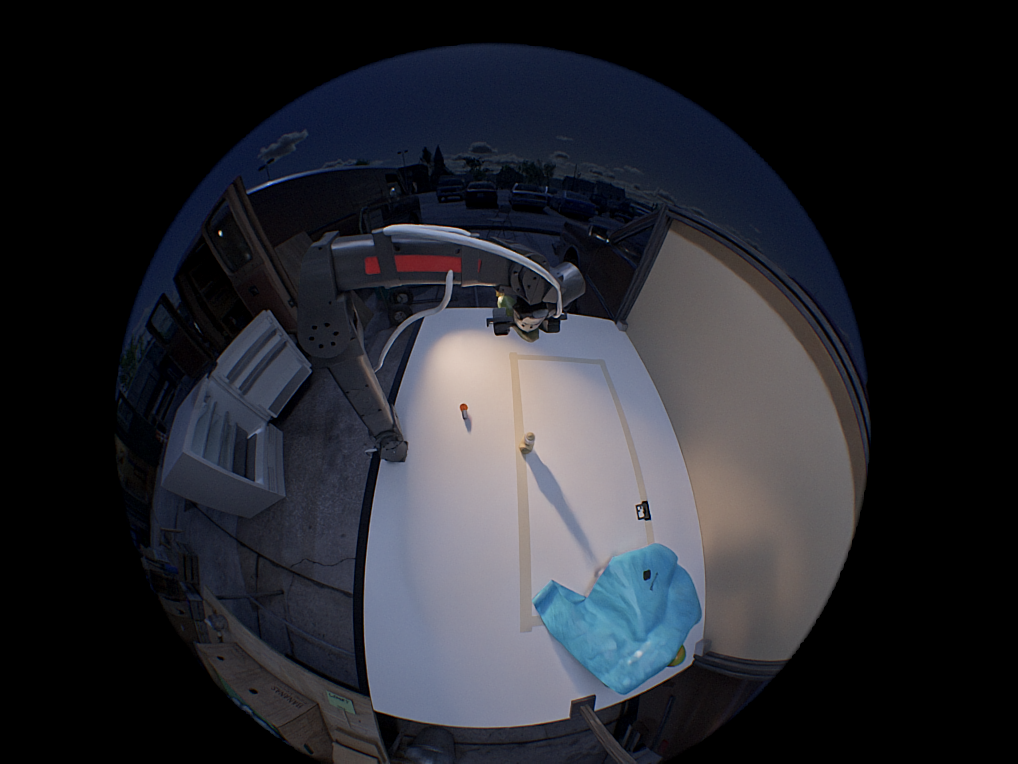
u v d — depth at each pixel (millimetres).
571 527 413
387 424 347
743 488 276
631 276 829
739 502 280
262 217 519
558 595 332
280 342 941
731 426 329
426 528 404
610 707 425
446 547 387
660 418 564
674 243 394
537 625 309
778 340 167
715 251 260
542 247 3439
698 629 239
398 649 265
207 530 680
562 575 362
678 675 236
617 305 970
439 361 638
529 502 440
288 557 823
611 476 471
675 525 401
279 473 1042
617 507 433
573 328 759
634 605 250
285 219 745
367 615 295
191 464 352
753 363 250
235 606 466
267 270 604
